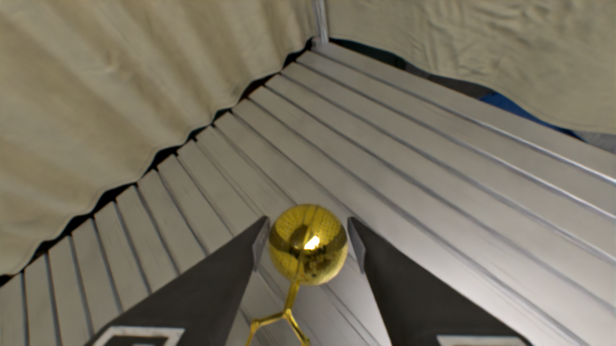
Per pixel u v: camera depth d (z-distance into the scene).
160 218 0.422
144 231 0.416
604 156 0.306
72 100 0.362
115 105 0.412
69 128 0.366
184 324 0.058
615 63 0.258
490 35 0.346
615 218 0.272
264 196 0.395
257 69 0.544
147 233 0.413
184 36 0.401
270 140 0.455
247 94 1.448
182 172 0.467
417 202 0.333
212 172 0.449
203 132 0.512
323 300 0.299
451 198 0.325
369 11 0.471
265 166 0.427
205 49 0.428
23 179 0.374
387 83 0.466
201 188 0.451
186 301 0.065
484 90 1.451
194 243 0.381
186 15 0.381
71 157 0.406
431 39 0.405
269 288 0.321
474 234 0.296
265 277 0.341
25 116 0.330
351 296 0.294
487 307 0.258
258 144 0.457
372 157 0.399
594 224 0.273
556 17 0.281
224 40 0.465
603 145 1.135
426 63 0.441
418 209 0.328
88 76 0.365
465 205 0.316
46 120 0.342
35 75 0.320
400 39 0.464
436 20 0.378
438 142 0.372
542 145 0.332
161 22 0.381
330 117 0.450
